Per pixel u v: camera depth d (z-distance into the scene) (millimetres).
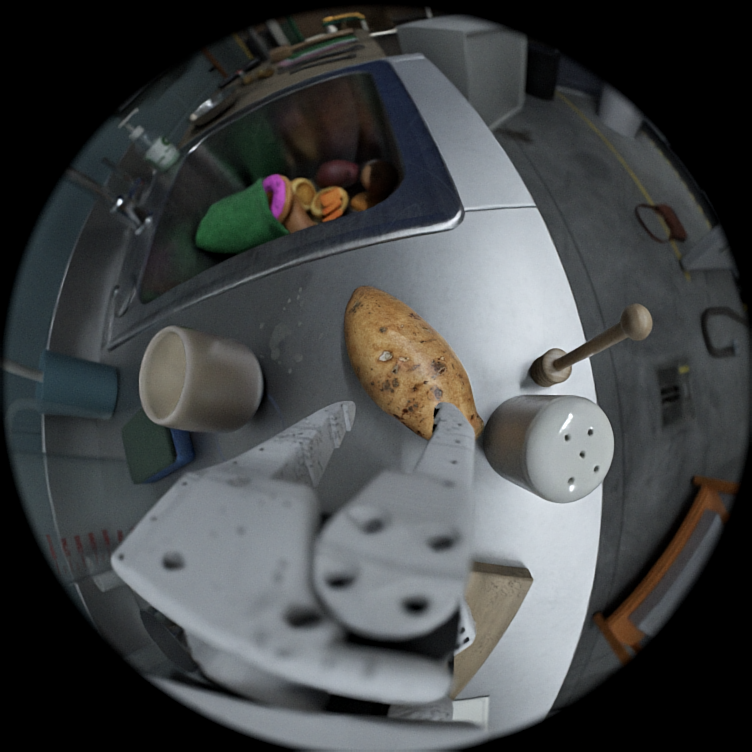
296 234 222
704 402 702
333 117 368
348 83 292
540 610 139
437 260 192
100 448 280
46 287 190
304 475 82
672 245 808
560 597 137
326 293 209
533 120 1082
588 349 99
